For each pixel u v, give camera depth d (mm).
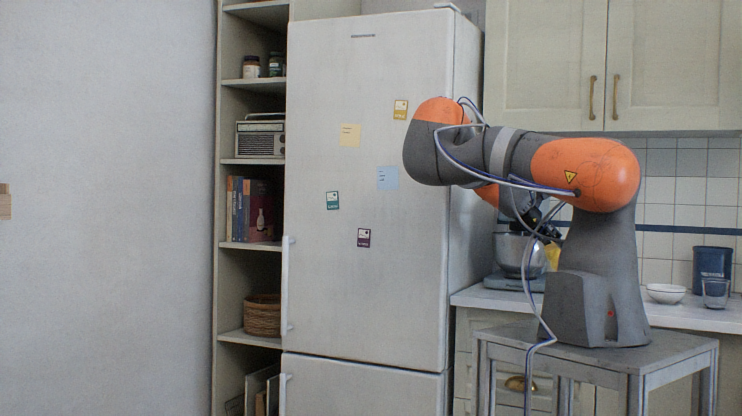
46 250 1984
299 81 2350
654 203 2480
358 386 2283
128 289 2285
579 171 1423
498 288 2304
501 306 2103
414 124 1688
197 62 2563
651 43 2175
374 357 2255
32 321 1950
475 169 1460
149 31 2329
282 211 3032
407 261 2199
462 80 2260
